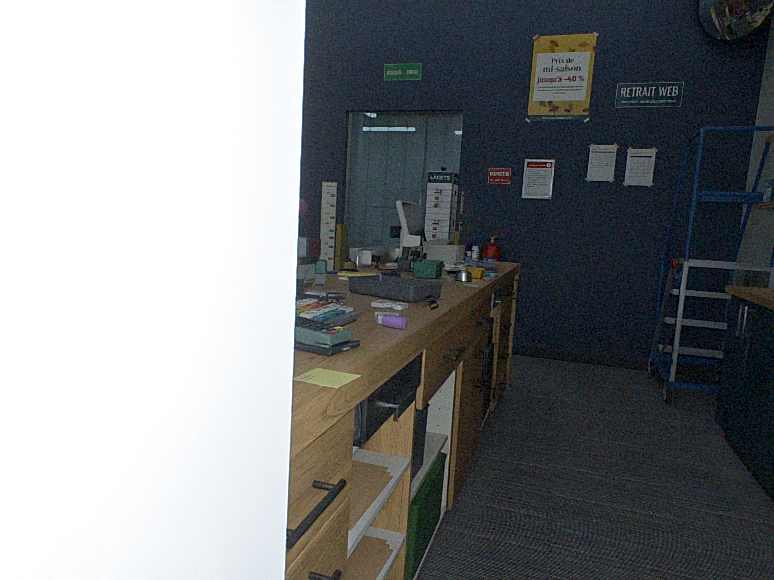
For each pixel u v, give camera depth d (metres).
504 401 3.770
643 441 3.198
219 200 0.157
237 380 0.174
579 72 4.786
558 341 5.060
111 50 0.118
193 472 0.158
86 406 0.120
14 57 0.099
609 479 2.677
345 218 5.677
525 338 5.146
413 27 5.171
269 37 0.173
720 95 4.498
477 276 2.533
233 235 0.165
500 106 5.008
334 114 5.486
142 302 0.133
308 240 1.516
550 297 5.042
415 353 1.233
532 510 2.337
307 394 0.745
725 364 3.223
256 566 0.197
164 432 0.145
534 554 2.025
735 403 2.988
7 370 0.103
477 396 2.512
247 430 0.182
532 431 3.243
